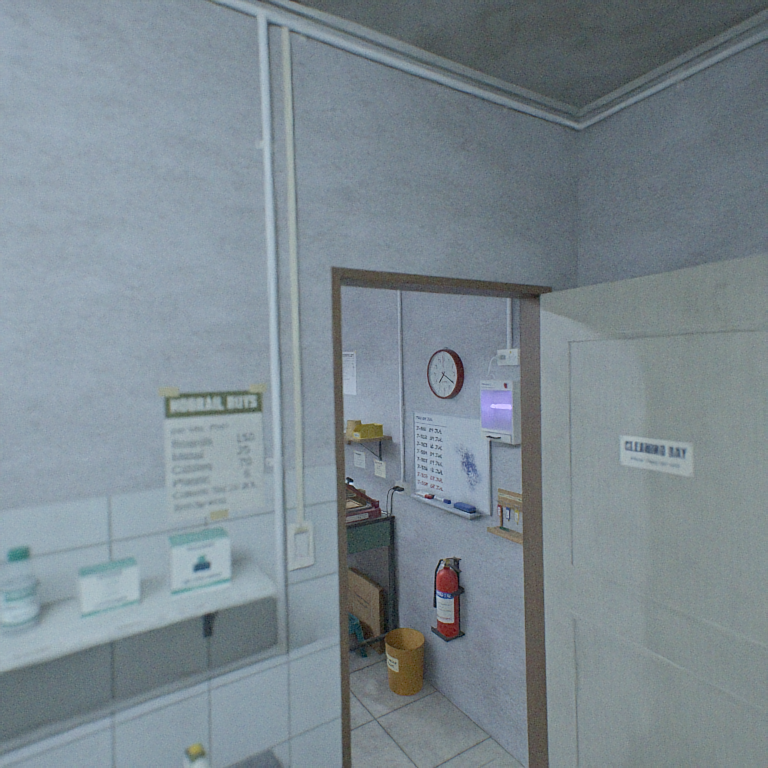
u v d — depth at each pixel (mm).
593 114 1872
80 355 1091
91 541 1106
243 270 1268
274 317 1290
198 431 1213
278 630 1320
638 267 1743
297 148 1338
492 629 2418
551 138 1848
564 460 1754
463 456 2524
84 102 1090
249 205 1274
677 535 1432
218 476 1240
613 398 1583
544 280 1847
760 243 1450
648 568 1509
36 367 1052
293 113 1331
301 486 1347
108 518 1122
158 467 1174
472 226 1661
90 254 1097
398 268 1512
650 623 1513
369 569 3398
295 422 1338
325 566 1400
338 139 1400
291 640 1353
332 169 1392
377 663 3056
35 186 1047
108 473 1122
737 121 1491
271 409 1313
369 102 1449
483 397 2286
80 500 1095
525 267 1794
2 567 1029
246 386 1277
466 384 2503
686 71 1583
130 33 1133
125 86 1129
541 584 1922
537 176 1815
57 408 1071
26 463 1047
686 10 1403
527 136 1784
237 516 1269
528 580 1976
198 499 1216
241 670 1284
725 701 1351
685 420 1399
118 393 1129
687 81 1602
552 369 1784
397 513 3080
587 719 1724
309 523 1364
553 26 1439
